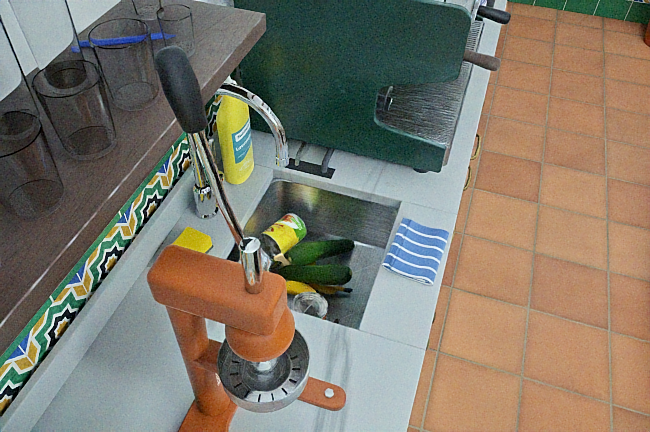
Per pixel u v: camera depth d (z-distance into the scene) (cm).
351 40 110.3
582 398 189.8
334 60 114.9
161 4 89.5
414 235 118.8
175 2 90.1
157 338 101.9
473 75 163.0
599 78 324.2
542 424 183.3
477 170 267.7
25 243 55.2
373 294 109.4
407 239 117.5
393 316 106.0
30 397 87.5
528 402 188.4
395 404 94.2
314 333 103.2
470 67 144.9
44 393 90.7
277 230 134.3
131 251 106.8
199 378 81.8
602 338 205.9
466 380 193.5
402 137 123.3
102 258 102.4
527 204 252.7
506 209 250.3
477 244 235.9
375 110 120.8
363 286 133.5
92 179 61.6
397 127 127.3
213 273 63.6
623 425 183.6
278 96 126.6
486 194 256.6
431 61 107.9
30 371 90.6
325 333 103.2
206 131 130.7
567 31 360.9
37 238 55.7
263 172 132.8
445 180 132.1
